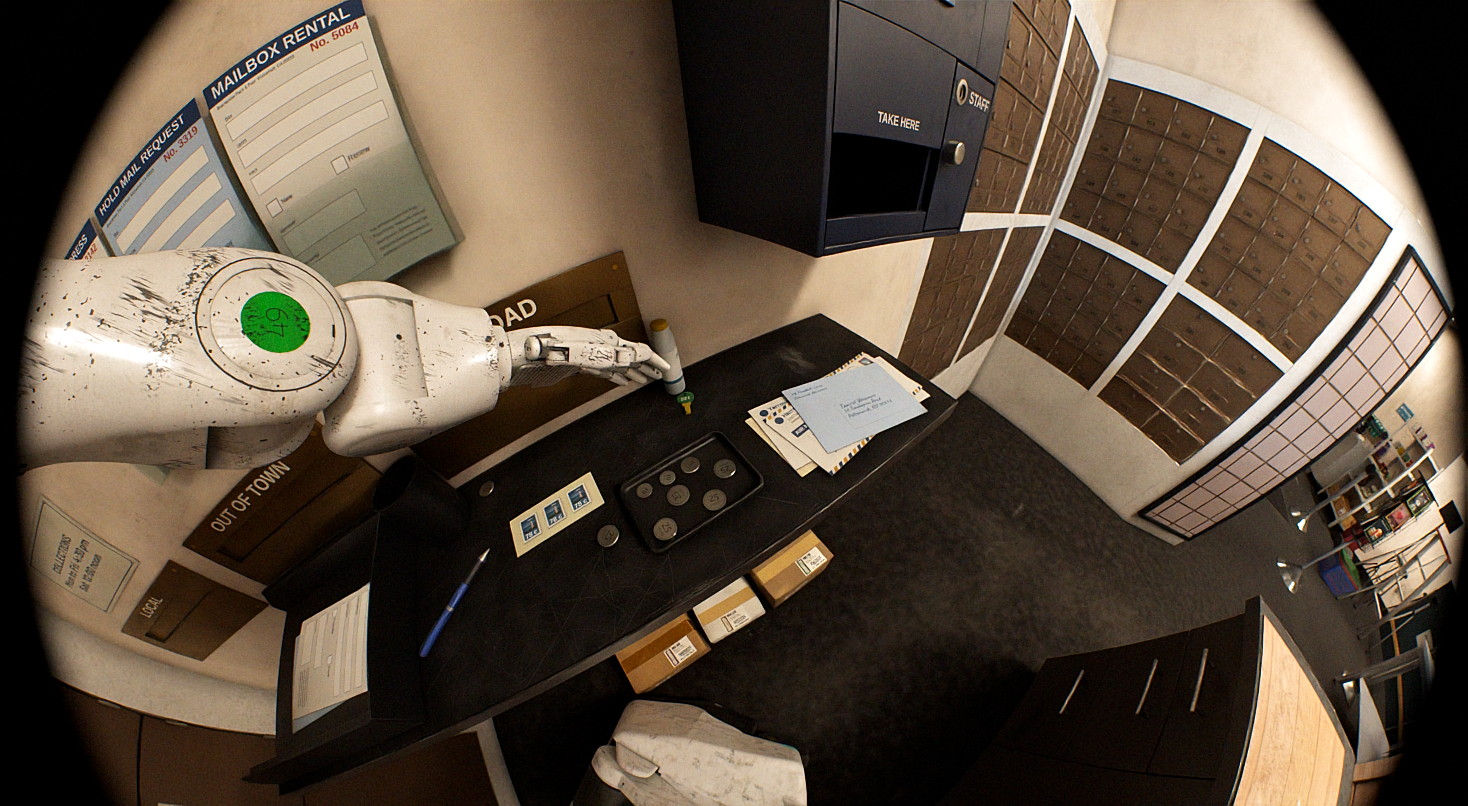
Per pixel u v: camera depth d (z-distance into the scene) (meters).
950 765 0.708
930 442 1.600
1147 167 0.478
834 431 0.356
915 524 1.315
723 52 0.146
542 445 0.380
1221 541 0.881
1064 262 0.988
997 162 0.504
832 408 0.379
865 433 0.352
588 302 0.314
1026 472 1.422
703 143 0.231
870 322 0.660
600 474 0.345
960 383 1.604
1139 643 0.457
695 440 0.368
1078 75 0.373
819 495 0.313
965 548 1.214
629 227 0.282
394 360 0.120
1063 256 0.977
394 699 0.152
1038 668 0.845
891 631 1.046
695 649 0.948
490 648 0.223
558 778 0.741
